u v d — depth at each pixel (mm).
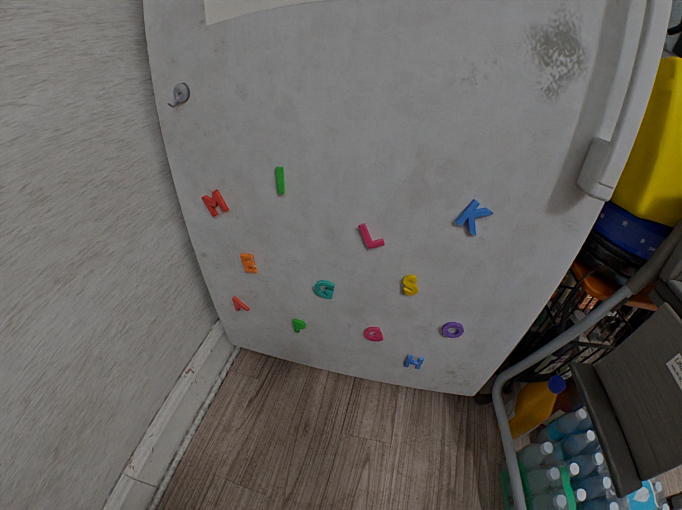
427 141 327
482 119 290
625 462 253
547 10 186
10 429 200
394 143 340
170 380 598
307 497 556
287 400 773
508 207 350
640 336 324
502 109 275
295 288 558
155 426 524
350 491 573
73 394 325
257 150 389
